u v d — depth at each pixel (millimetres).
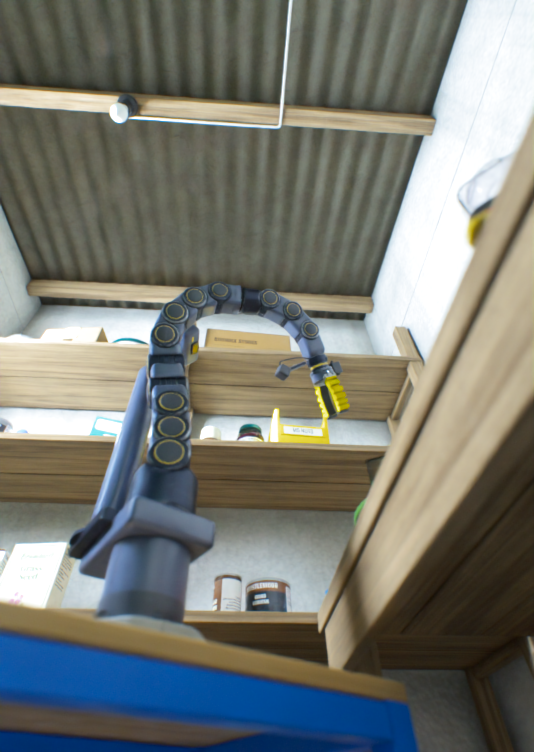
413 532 372
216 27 1236
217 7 1204
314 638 811
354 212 1674
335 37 1256
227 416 1537
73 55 1291
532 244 233
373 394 1462
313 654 881
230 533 1200
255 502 1222
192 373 1390
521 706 851
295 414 1528
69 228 1715
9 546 1131
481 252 275
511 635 739
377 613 455
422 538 354
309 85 1344
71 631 274
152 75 1334
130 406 785
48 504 1230
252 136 1465
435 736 890
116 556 498
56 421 1468
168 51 1280
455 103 1236
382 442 1492
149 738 527
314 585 1106
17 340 1304
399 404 1465
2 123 1435
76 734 504
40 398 1464
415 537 368
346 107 1395
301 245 1782
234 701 309
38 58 1297
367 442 1487
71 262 1852
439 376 326
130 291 1872
